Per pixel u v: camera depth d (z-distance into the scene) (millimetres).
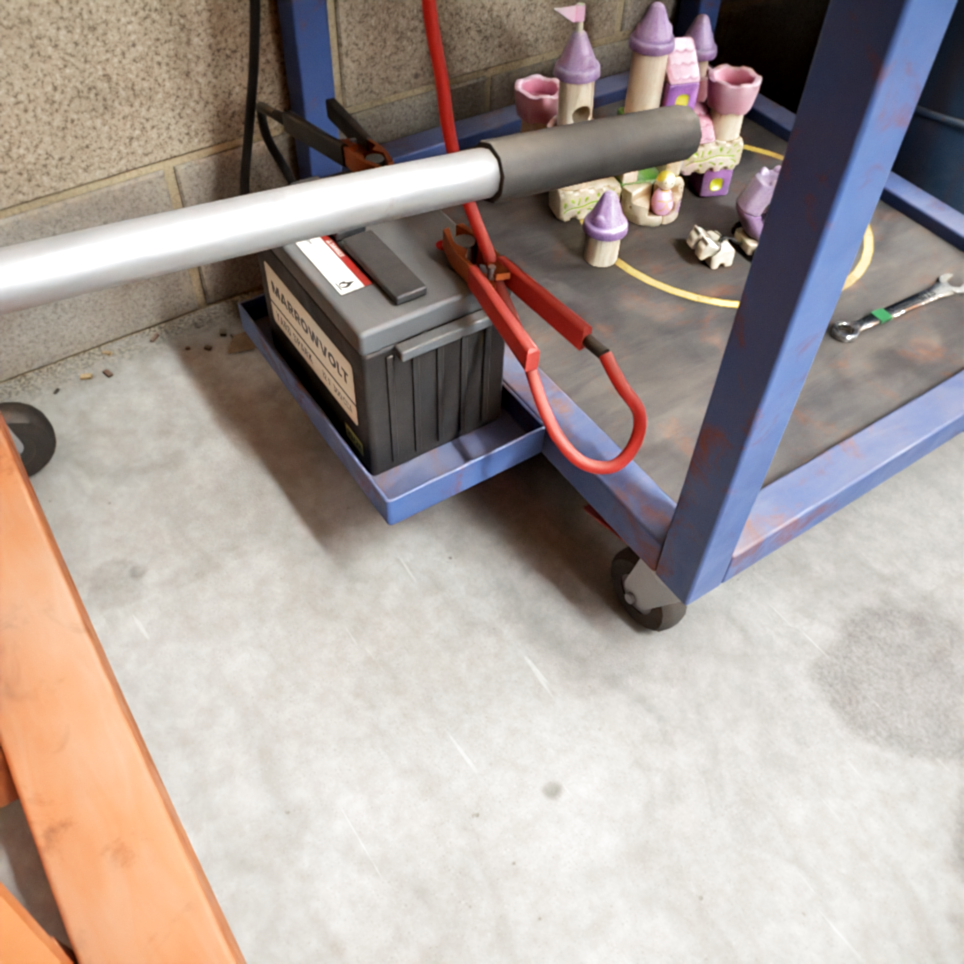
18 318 940
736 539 651
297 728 735
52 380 987
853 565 856
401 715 746
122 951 448
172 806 549
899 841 686
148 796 501
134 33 818
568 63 857
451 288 663
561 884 661
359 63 970
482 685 765
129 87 848
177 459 920
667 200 955
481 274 639
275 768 713
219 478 906
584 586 833
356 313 642
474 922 642
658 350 847
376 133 1043
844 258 458
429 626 801
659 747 733
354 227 369
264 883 655
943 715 756
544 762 722
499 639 795
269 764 715
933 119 1011
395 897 652
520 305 885
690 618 814
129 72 839
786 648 796
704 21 963
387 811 693
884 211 1015
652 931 641
